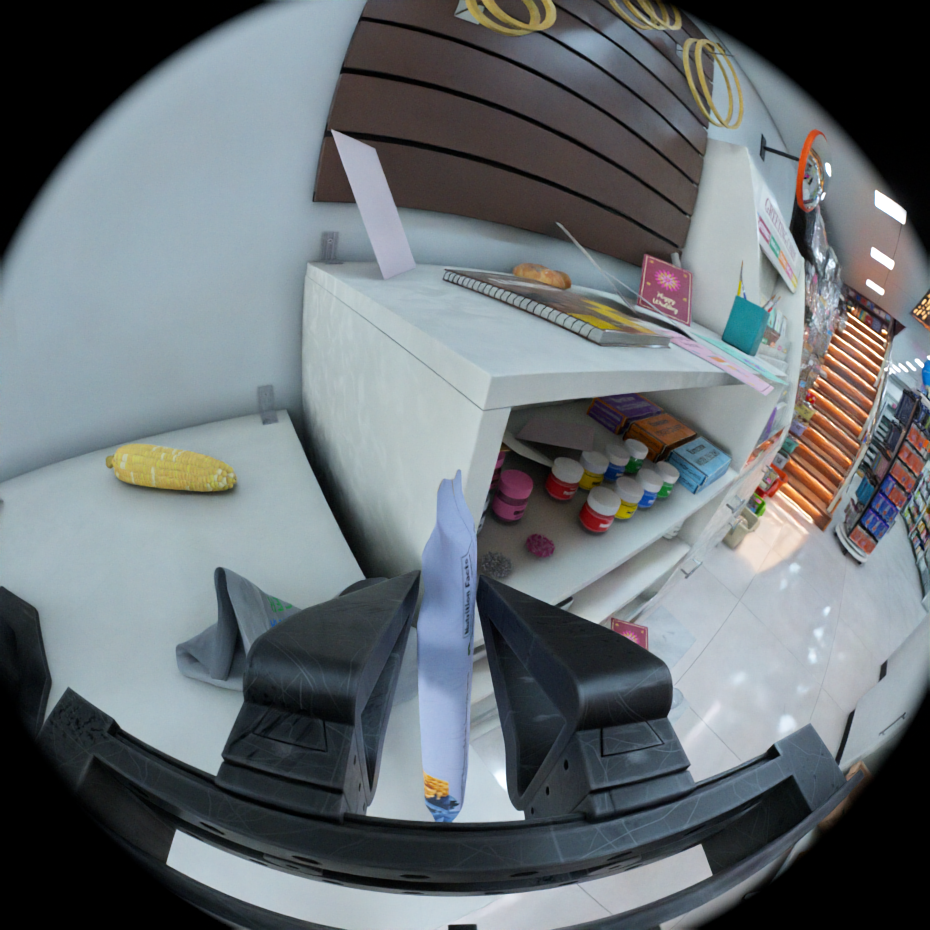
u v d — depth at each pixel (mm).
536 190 499
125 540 275
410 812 171
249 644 189
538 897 541
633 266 746
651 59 356
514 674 95
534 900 532
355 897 109
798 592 1714
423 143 383
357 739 51
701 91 447
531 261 606
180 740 161
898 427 1582
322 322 379
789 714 1031
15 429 238
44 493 267
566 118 423
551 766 57
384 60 257
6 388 202
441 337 204
